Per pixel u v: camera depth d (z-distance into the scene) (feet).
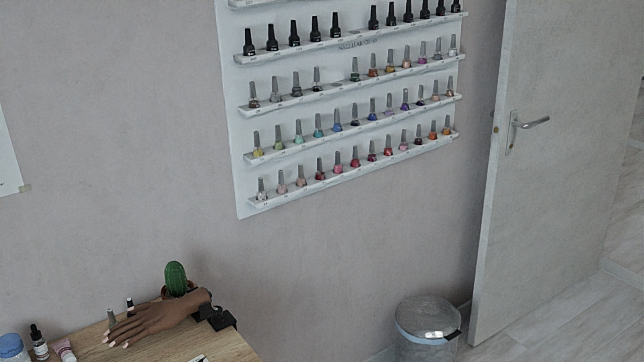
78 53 4.244
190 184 5.214
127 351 4.806
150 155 4.884
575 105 7.493
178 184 5.143
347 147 6.099
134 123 4.697
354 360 7.644
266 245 6.007
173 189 5.132
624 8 7.333
